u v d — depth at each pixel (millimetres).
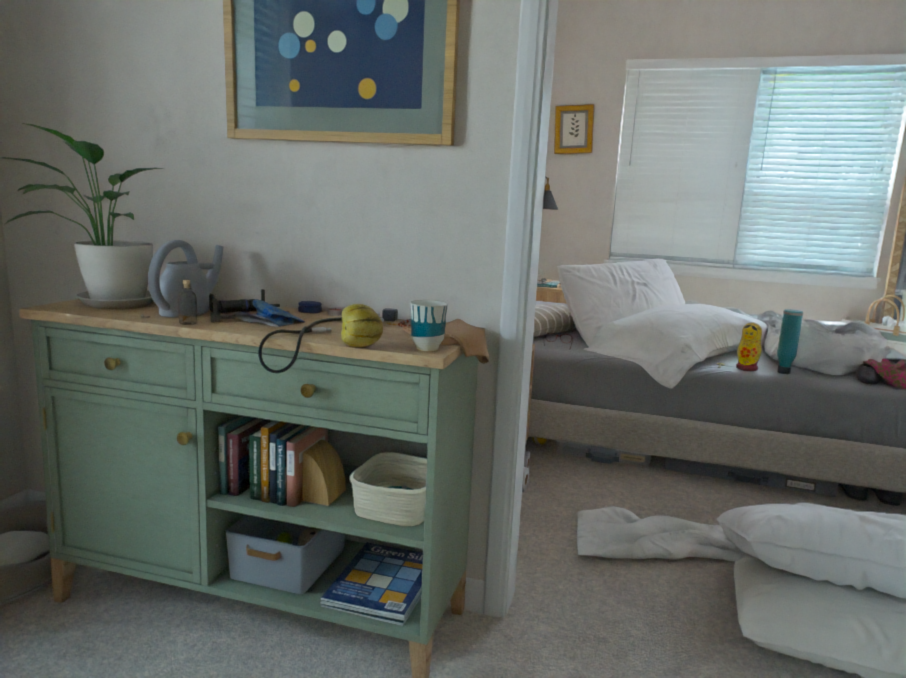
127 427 1643
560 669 1640
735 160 4894
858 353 2766
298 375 1479
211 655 1635
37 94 1947
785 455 2618
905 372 2627
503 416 1710
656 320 2961
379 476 1708
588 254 5274
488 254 1657
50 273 2058
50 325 1641
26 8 1902
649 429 2749
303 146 1744
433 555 1480
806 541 1723
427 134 1618
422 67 1603
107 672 1569
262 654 1644
